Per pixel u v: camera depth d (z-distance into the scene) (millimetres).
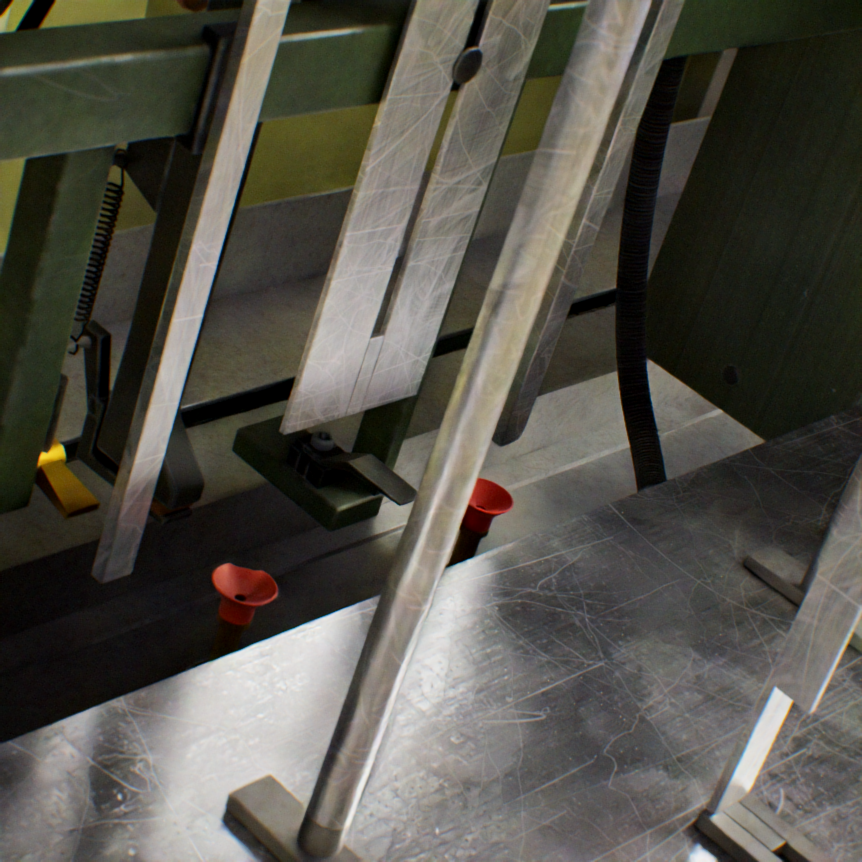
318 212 1311
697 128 1594
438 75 733
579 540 854
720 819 722
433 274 799
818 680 684
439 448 582
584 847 700
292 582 1070
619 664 791
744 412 1079
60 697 949
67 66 613
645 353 1024
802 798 756
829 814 753
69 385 1160
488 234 1465
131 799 658
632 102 827
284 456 884
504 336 561
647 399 1020
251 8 643
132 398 881
